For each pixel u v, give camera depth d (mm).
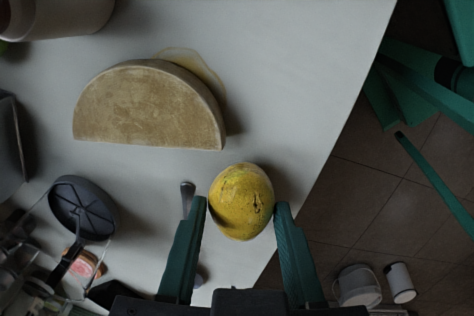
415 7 323
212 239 316
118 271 381
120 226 320
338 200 1414
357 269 1632
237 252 326
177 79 189
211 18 188
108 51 205
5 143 238
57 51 204
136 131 210
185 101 197
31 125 249
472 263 1714
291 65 203
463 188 1315
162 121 205
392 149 1222
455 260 1698
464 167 1236
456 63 588
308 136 235
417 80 414
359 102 1114
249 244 317
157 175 271
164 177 271
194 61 207
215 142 214
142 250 342
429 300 2050
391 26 461
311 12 179
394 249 1625
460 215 537
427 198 1372
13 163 259
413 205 1406
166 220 305
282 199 276
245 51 200
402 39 458
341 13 177
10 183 261
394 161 1258
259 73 209
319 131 232
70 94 227
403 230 1521
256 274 350
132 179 276
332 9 176
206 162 258
